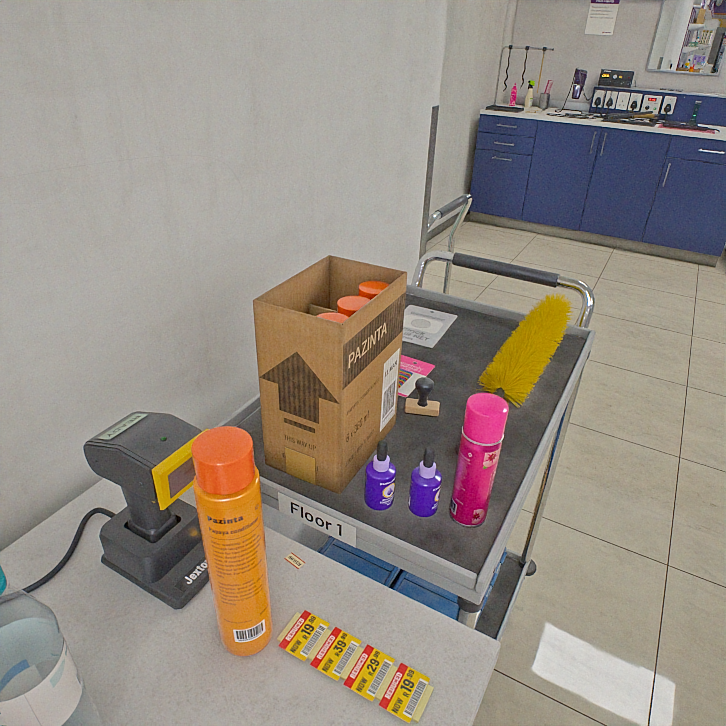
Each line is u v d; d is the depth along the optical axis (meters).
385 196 1.265
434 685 0.501
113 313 0.698
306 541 1.422
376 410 0.795
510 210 4.524
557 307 1.078
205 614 0.555
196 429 0.522
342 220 1.128
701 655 1.469
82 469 0.723
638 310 3.338
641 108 4.137
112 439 0.510
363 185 1.163
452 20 3.600
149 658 0.514
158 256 0.736
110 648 0.521
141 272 0.718
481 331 1.180
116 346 0.716
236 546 0.439
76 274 0.636
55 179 0.582
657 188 3.930
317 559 0.618
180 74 0.683
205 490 0.414
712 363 2.817
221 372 0.923
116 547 0.566
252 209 0.875
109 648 0.521
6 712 0.357
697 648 1.486
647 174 3.923
